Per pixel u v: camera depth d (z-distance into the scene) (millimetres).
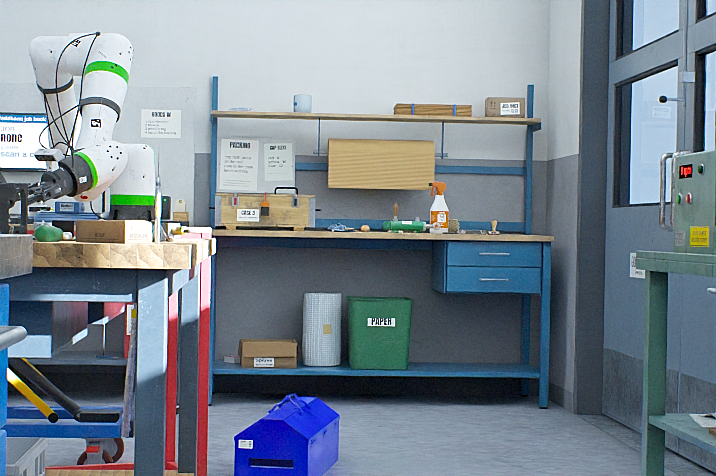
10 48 7574
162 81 7635
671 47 5935
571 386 7100
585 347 6996
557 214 7500
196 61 7647
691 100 5649
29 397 4897
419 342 7750
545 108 7790
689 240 3579
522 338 7725
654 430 3721
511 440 6103
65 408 5075
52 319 2476
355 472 5226
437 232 7403
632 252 6490
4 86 7542
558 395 7383
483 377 7774
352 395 7656
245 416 6724
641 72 6392
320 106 7699
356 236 7106
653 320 3718
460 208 7760
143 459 2422
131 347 4860
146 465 2422
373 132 7721
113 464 4503
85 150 3718
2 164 7450
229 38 7660
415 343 7748
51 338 2474
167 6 7634
